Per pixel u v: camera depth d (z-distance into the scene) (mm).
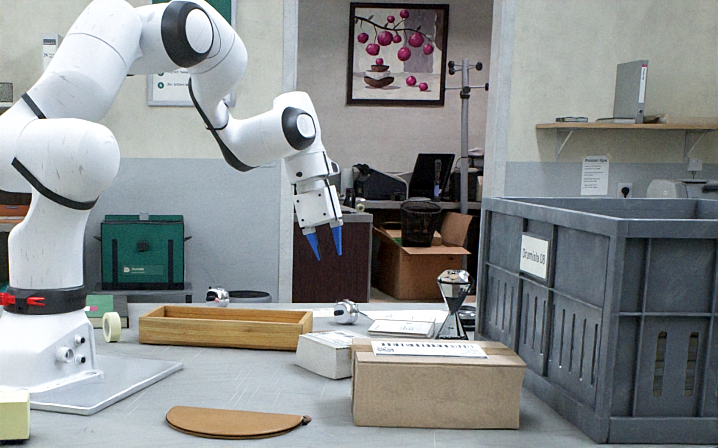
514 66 5102
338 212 2011
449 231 7970
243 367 1619
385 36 8406
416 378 1257
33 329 1402
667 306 1185
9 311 1433
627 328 1189
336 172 2051
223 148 1932
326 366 1547
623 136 5218
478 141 8661
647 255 1165
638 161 5251
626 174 5260
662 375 1205
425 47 8449
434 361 1255
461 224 7735
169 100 5005
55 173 1369
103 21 1479
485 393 1256
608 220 1177
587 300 1270
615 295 1170
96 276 5165
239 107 5043
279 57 5008
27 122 1413
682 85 5186
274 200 5152
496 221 1686
